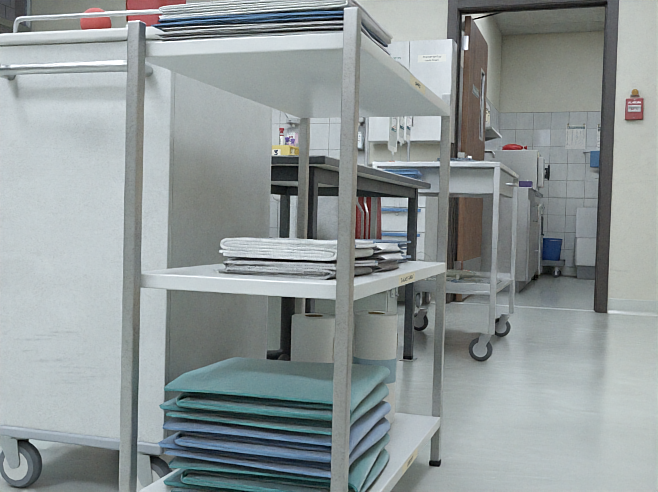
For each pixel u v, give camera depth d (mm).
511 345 3814
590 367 3280
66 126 1573
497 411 2468
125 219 1258
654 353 3691
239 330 1871
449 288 3366
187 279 1250
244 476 1304
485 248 6856
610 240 5344
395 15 5780
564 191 9208
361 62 1260
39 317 1601
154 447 1525
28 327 1609
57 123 1579
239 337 1872
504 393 2732
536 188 7839
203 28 1254
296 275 1265
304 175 1988
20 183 1607
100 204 1555
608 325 4688
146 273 1276
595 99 9084
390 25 5793
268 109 2001
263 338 2025
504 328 4079
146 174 1525
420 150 5743
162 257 1520
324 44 1169
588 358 3501
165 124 1511
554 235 9254
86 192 1564
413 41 5539
